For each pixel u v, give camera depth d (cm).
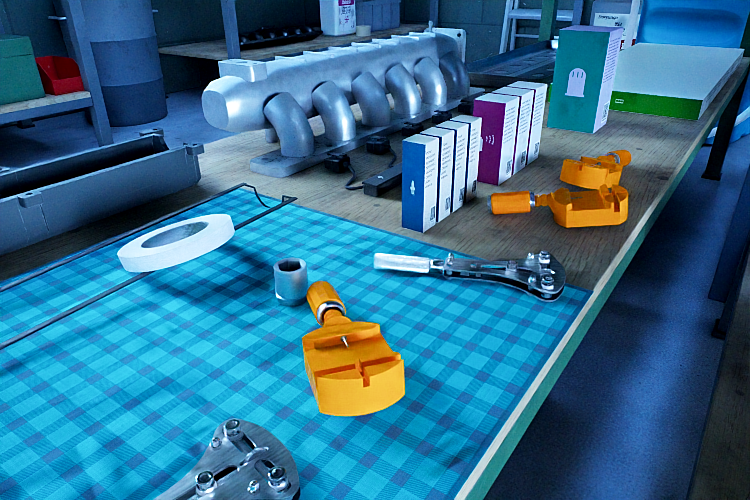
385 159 76.1
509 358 37.4
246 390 34.9
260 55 250.3
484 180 67.3
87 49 185.5
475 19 358.1
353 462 29.7
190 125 234.1
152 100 236.5
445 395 34.3
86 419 32.8
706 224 140.8
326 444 30.9
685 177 171.5
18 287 46.4
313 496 27.8
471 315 42.0
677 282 115.5
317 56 83.1
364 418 32.6
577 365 92.1
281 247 52.5
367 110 86.2
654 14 199.0
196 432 31.8
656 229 138.5
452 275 46.5
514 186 66.4
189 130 227.0
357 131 84.6
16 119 173.9
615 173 64.1
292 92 76.2
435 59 105.0
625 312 105.8
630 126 90.0
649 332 100.1
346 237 54.3
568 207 54.7
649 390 86.5
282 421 32.5
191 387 35.2
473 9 356.3
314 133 88.3
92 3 209.5
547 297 43.0
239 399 34.1
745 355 62.6
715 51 139.5
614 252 51.1
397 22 349.3
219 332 40.4
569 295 44.4
